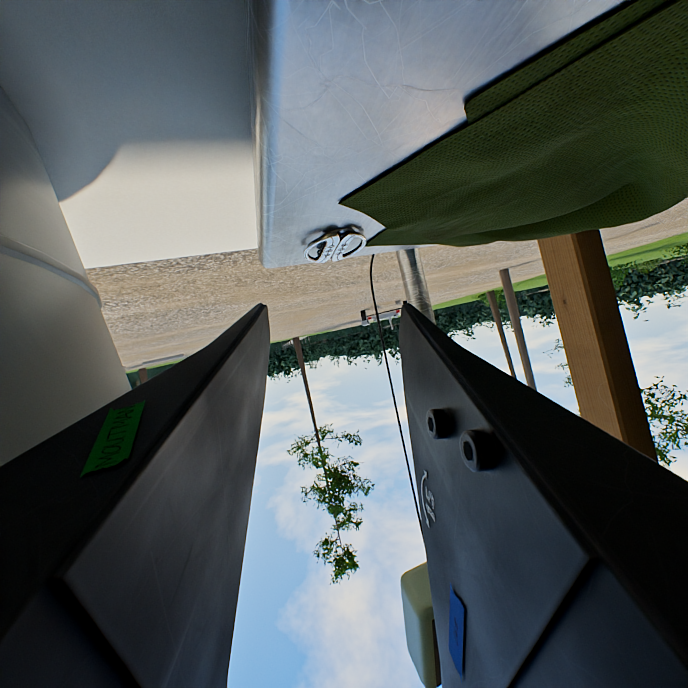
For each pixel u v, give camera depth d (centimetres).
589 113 12.6
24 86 14.9
